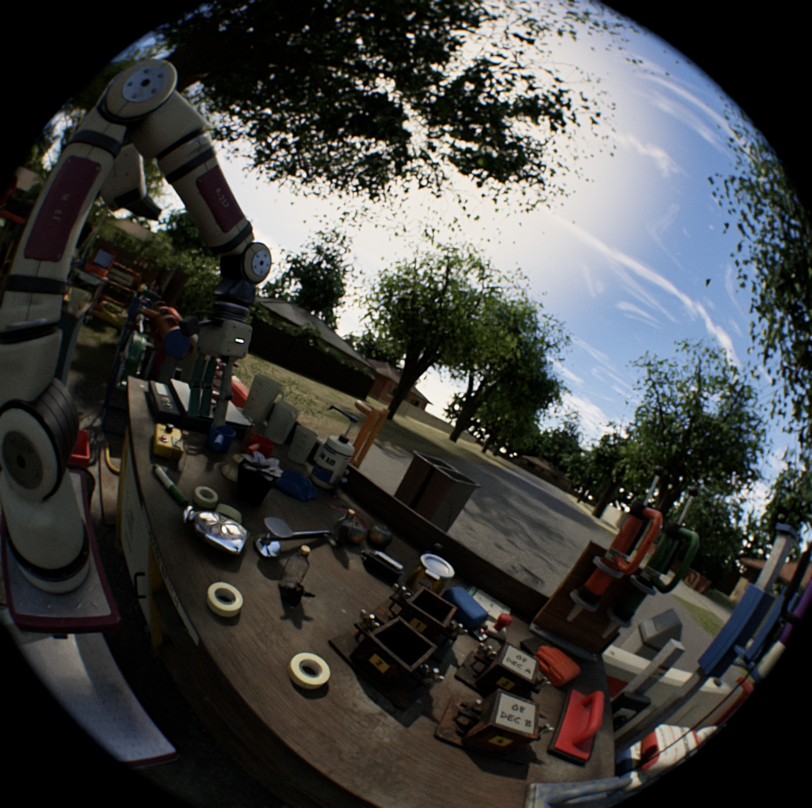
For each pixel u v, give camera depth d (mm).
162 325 2052
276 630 314
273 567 452
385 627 349
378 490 962
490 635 509
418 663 292
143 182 187
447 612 475
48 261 77
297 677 235
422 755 163
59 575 104
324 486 933
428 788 99
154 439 531
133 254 5365
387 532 750
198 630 229
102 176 89
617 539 504
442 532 828
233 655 227
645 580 425
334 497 912
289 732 150
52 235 67
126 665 315
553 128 3692
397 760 148
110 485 1010
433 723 230
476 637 486
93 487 766
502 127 3705
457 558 786
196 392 385
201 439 739
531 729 176
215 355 362
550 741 177
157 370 2957
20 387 79
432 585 572
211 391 415
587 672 392
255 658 243
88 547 182
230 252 320
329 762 122
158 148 129
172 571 290
